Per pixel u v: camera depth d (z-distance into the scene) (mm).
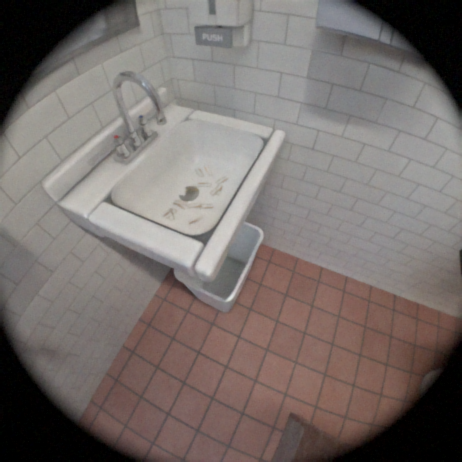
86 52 444
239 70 643
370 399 914
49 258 555
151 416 894
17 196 426
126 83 591
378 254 1011
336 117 632
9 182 398
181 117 707
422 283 1023
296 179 885
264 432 863
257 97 689
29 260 498
